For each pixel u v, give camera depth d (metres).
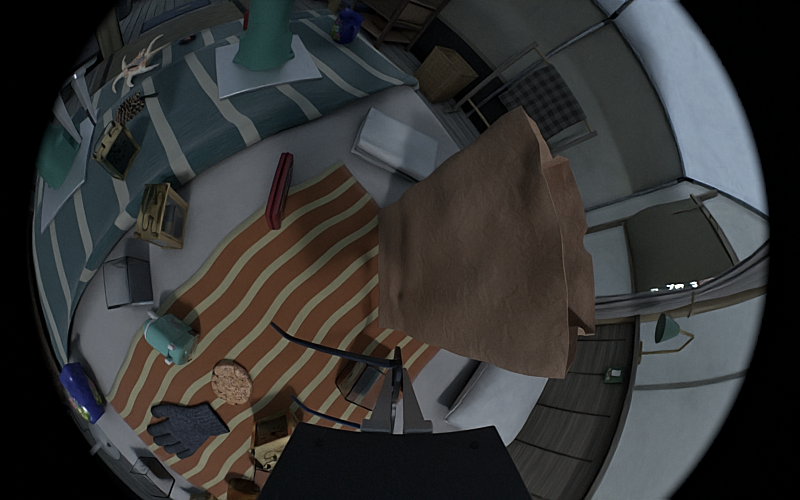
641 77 0.448
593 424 0.312
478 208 0.211
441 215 0.262
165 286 0.219
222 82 0.295
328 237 0.400
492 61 1.294
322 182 0.412
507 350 0.162
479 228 0.210
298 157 0.396
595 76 0.770
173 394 0.168
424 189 0.313
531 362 0.139
